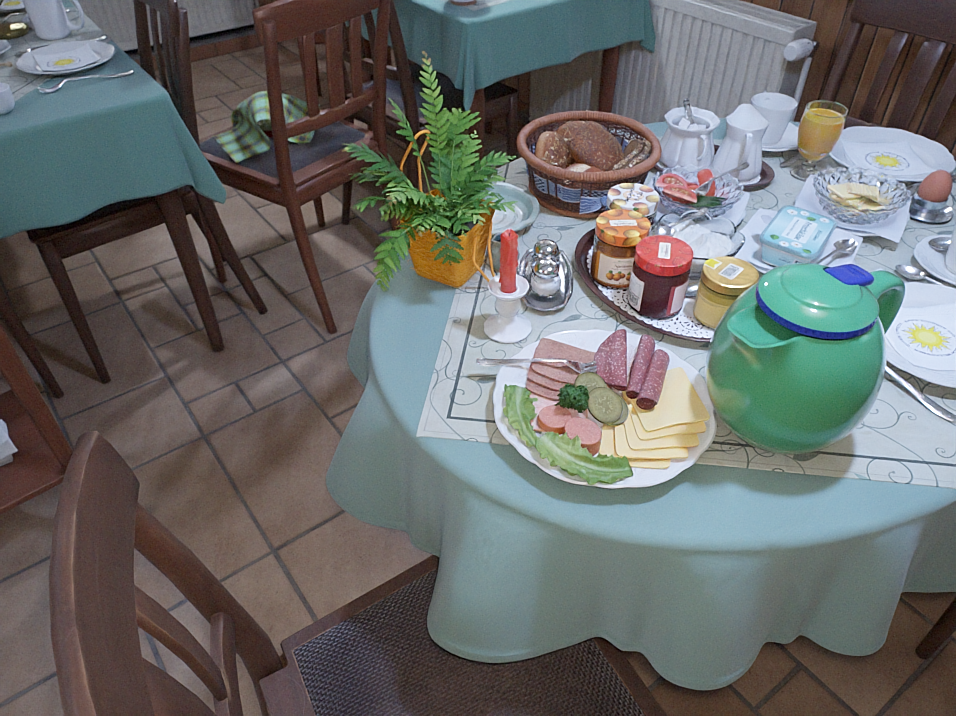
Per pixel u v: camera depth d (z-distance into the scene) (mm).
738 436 773
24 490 1394
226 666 752
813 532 712
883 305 789
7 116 1476
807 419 697
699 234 1028
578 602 787
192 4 3646
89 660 466
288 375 1981
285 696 884
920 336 918
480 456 788
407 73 1996
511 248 856
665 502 740
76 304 1798
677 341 927
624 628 799
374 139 2042
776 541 706
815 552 719
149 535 686
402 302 996
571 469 730
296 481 1706
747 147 1160
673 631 758
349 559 1547
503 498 749
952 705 1311
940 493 746
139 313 2194
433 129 921
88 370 2004
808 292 680
